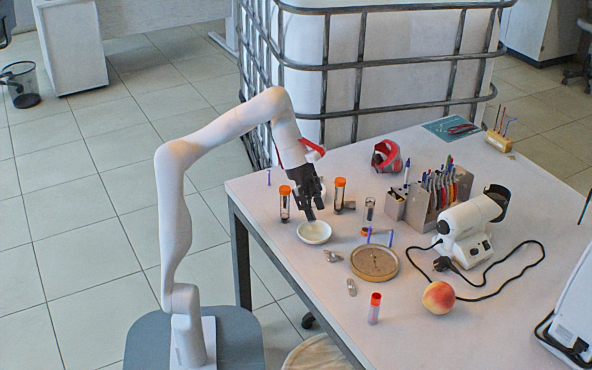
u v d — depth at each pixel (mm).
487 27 2134
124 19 3956
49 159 3246
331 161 1860
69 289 2370
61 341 2129
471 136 2017
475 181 1775
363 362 1219
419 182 1637
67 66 3827
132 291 2375
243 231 1843
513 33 4579
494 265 1447
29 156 3273
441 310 1269
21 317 2221
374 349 1221
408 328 1271
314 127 2218
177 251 1471
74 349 2100
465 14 2061
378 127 2296
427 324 1281
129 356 1734
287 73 2139
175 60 4503
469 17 2127
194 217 2808
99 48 3880
